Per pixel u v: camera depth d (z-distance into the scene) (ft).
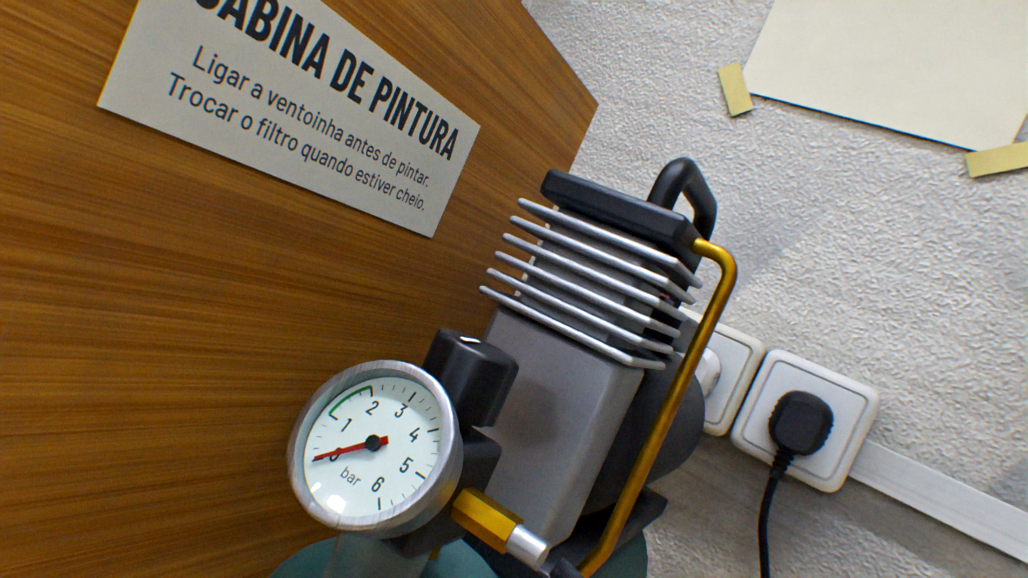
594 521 1.039
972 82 1.688
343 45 0.777
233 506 0.939
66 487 0.706
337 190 0.861
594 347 0.780
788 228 1.840
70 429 0.684
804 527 1.724
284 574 0.758
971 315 1.635
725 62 1.979
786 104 1.888
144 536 0.824
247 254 0.783
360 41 0.796
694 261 0.881
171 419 0.786
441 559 0.772
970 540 1.575
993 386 1.597
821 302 1.780
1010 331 1.598
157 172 0.652
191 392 0.795
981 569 1.559
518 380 0.849
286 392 0.937
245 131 0.714
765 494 1.586
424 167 0.992
